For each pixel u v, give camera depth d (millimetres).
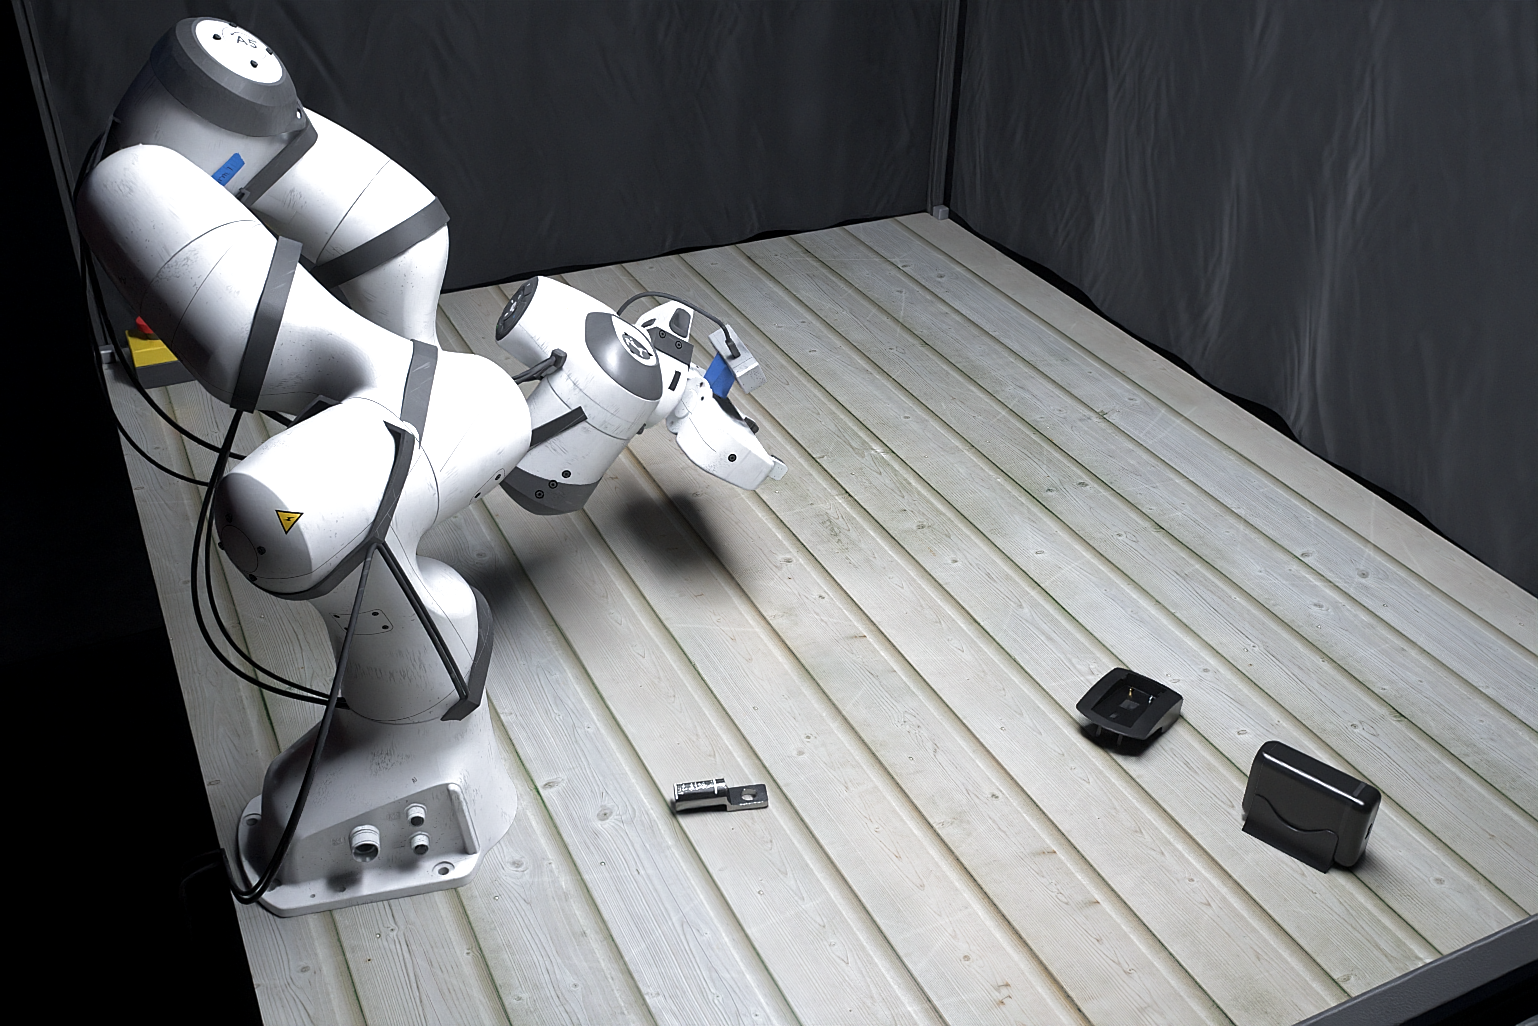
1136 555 1596
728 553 1585
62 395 3588
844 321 2074
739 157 2239
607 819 1248
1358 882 1203
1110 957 1134
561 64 2060
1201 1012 1092
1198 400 1896
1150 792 1287
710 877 1195
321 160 1213
